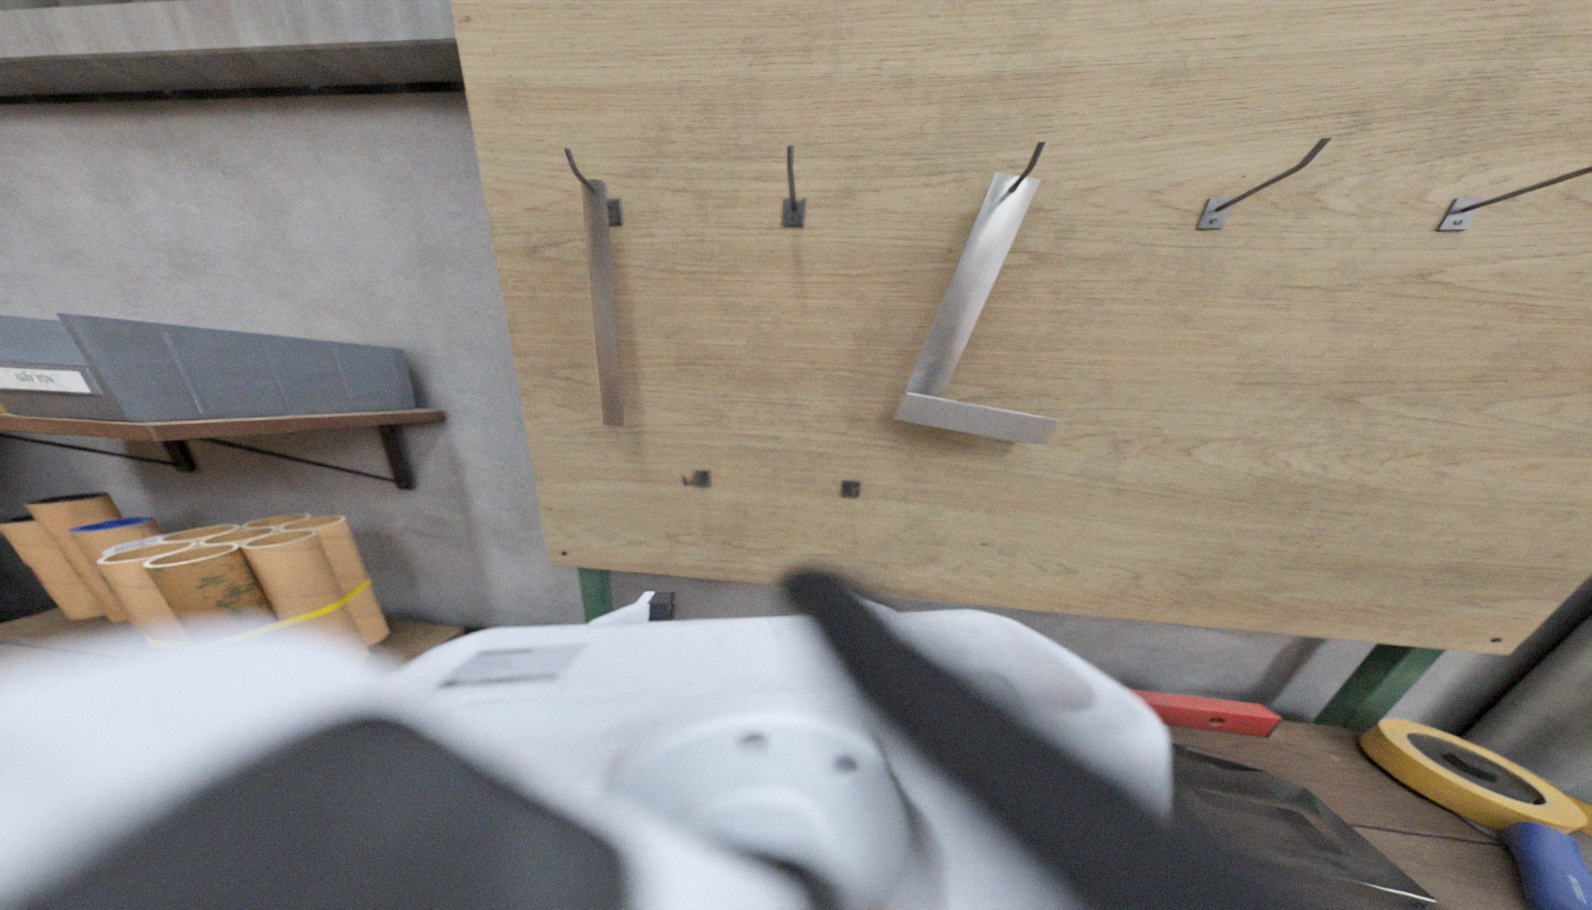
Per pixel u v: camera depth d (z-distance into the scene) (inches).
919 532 17.25
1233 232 12.27
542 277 15.13
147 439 12.19
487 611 27.16
